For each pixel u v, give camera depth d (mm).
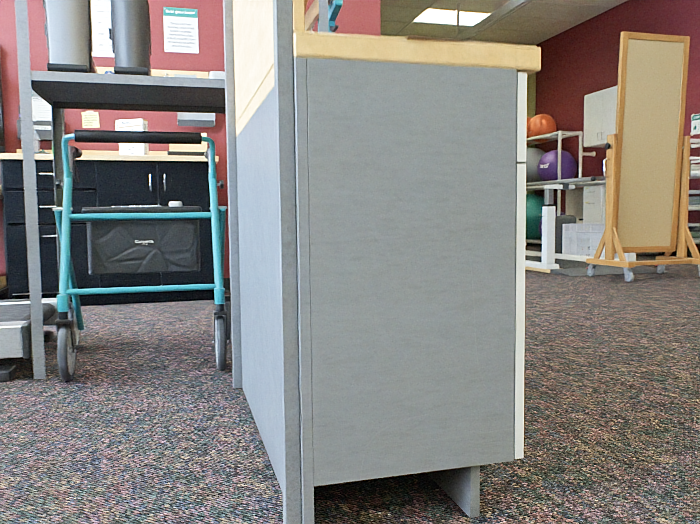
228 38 1823
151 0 4108
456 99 996
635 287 4347
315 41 931
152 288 2062
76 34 2054
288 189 945
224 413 1665
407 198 986
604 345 2460
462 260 1018
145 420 1616
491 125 1015
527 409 1668
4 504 1148
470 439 1045
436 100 987
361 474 998
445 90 990
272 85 1142
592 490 1177
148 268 2205
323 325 964
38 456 1379
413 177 986
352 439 989
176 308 3606
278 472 1222
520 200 1040
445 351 1022
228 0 1816
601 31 8605
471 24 9099
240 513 1102
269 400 1317
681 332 2706
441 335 1018
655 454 1348
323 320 963
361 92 954
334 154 950
